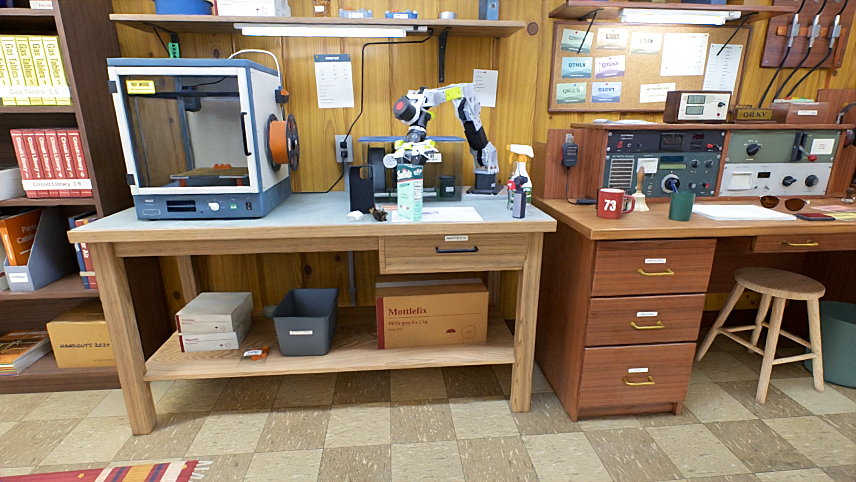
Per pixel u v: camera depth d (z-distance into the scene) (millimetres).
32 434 1505
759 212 1497
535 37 1804
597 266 1377
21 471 1348
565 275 1599
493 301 2038
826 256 2033
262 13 1475
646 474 1341
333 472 1350
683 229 1344
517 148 1547
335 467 1369
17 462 1383
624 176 1684
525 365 1562
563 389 1644
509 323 2158
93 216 1618
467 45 1789
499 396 1714
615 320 1439
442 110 1856
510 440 1483
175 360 1572
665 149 1661
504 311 2154
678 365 1514
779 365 1921
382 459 1401
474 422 1570
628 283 1404
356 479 1324
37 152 1491
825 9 1860
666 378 1525
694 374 1856
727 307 1835
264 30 1504
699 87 1911
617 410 1594
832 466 1367
